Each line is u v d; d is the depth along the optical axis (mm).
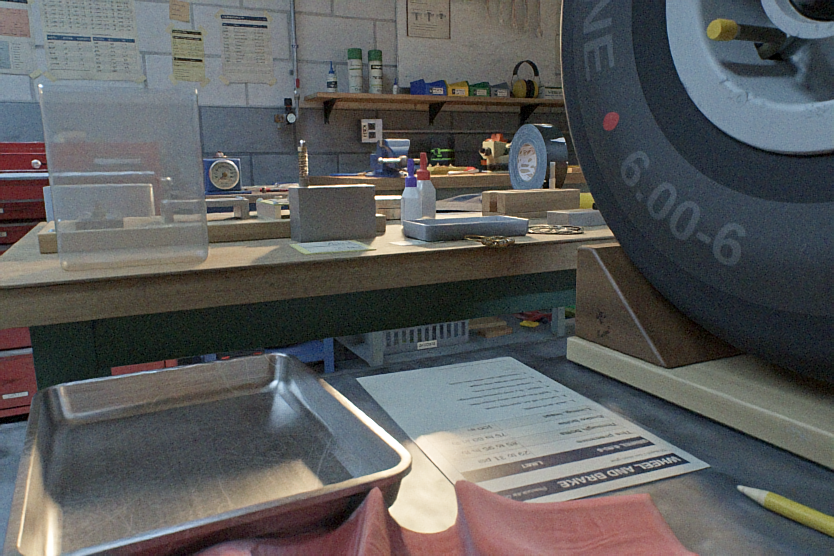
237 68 2729
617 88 416
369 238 640
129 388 405
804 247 312
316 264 508
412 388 443
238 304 519
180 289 467
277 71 2803
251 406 411
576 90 454
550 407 404
